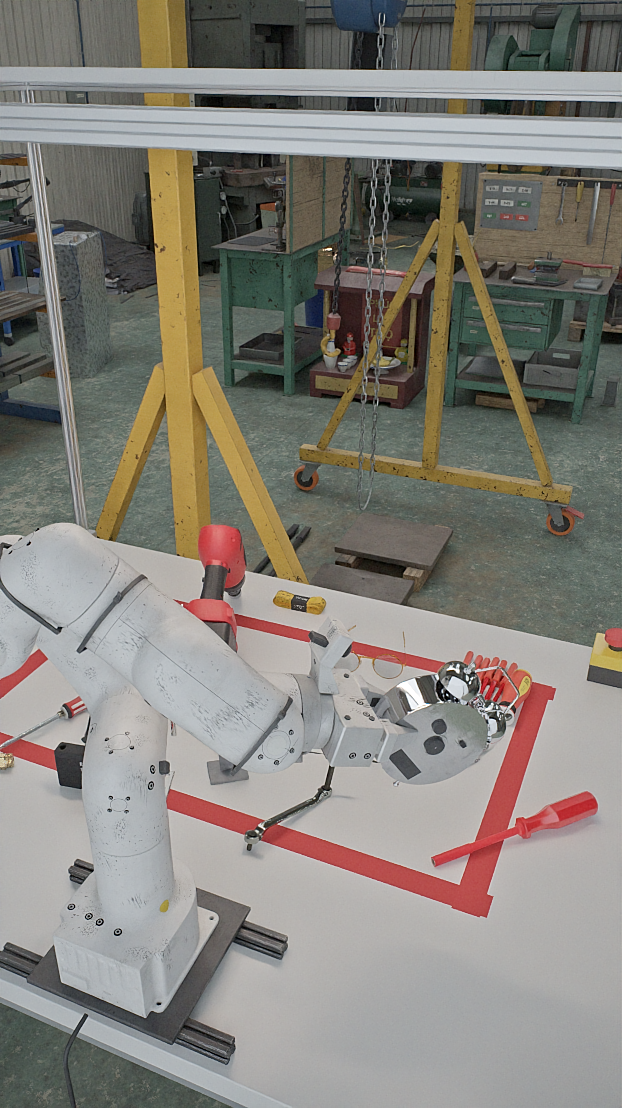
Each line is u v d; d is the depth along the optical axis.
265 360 5.583
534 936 1.033
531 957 1.009
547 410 5.318
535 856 1.138
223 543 1.441
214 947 0.987
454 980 0.983
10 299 4.801
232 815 1.196
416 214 11.495
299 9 8.187
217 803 1.216
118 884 0.895
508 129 0.416
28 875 1.106
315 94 1.307
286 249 5.082
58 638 0.903
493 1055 0.909
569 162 0.412
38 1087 1.789
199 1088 0.933
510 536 3.893
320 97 12.481
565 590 3.495
